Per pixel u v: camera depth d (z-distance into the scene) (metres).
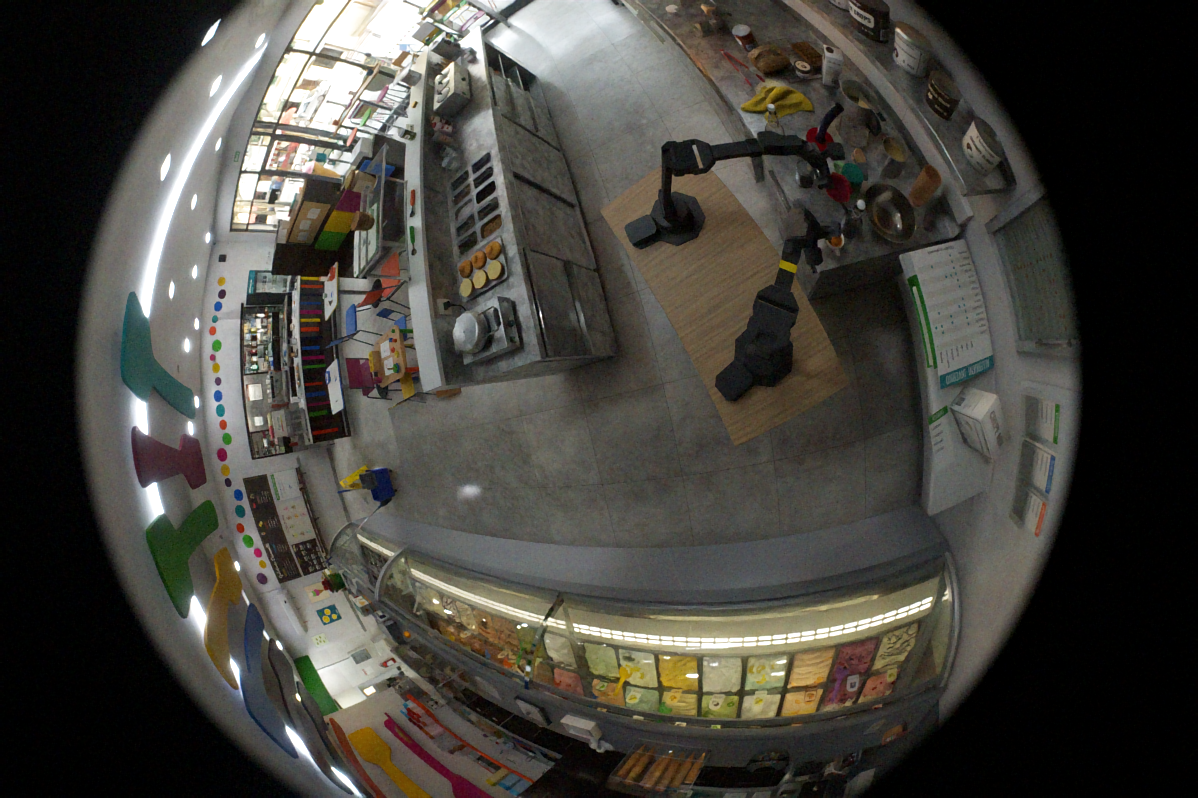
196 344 3.159
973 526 0.456
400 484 4.098
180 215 1.007
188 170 0.857
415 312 1.577
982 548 0.339
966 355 0.480
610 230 2.183
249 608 1.646
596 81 2.080
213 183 2.194
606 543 2.399
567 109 2.257
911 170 0.539
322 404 4.487
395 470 4.129
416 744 1.903
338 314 5.010
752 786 0.725
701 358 1.130
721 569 1.555
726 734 0.656
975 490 0.453
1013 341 0.274
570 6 2.066
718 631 1.205
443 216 1.690
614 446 2.304
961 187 0.233
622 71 1.945
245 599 2.438
